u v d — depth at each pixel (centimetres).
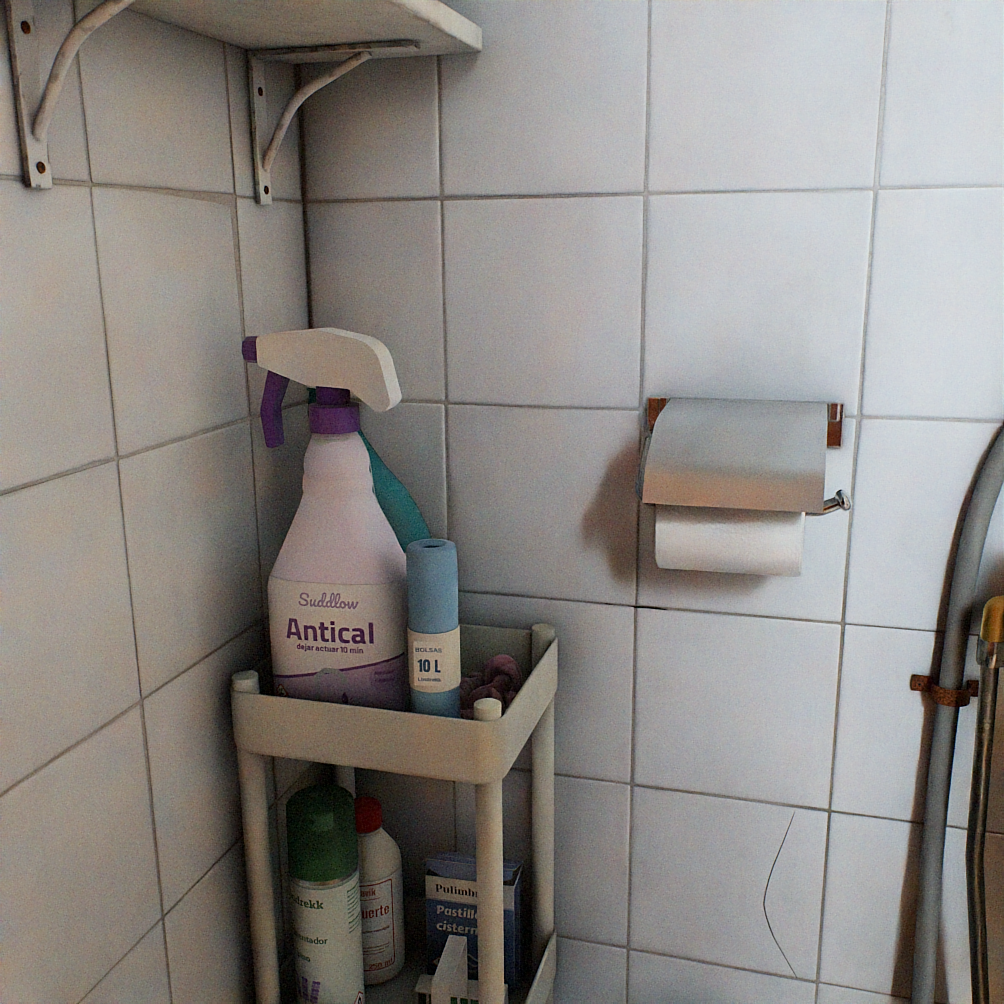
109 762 61.9
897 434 72.5
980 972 73.6
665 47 70.8
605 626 81.9
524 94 74.2
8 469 52.6
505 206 76.4
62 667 57.3
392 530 71.2
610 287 75.7
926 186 68.5
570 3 71.9
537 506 81.2
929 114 67.4
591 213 74.8
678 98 71.4
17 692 54.1
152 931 67.2
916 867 79.4
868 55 67.5
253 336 68.7
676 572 79.2
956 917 79.4
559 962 90.4
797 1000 84.8
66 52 50.5
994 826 77.0
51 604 56.2
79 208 56.4
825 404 71.8
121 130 59.4
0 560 52.4
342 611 68.9
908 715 76.8
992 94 66.1
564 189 74.9
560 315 77.2
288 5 58.3
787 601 77.4
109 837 62.3
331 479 68.0
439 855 85.6
